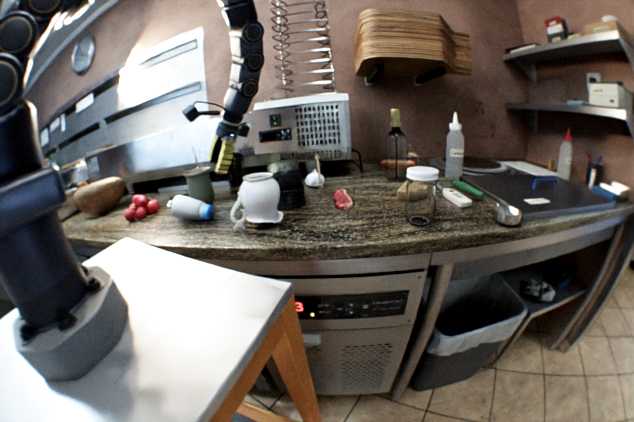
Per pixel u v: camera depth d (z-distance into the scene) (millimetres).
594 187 380
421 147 1072
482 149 1030
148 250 334
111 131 1165
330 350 523
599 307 388
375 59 652
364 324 474
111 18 844
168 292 232
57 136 1208
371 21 582
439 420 538
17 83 61
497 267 432
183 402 107
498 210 385
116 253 323
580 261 572
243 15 273
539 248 404
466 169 735
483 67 863
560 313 641
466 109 966
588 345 449
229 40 943
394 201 538
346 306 451
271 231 445
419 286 423
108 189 650
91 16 791
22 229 84
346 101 670
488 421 442
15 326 72
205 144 758
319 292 445
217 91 1051
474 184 557
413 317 458
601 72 311
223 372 139
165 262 298
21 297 75
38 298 90
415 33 574
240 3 256
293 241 400
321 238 402
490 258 425
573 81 498
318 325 486
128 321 178
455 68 706
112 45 930
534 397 424
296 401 336
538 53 593
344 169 926
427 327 480
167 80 1032
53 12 67
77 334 106
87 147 1225
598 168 430
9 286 67
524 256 416
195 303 217
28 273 85
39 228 102
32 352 63
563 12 361
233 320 195
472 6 730
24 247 84
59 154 1275
